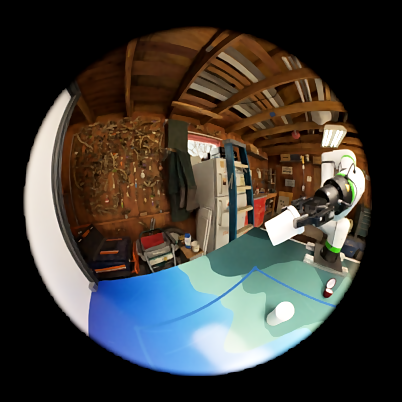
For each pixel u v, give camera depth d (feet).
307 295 0.373
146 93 2.538
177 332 0.426
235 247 1.980
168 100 3.757
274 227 0.583
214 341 0.308
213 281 1.201
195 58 1.304
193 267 1.518
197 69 1.448
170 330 0.441
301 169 7.472
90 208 3.282
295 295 0.511
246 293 0.891
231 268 1.419
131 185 4.377
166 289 1.046
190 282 1.201
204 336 0.384
